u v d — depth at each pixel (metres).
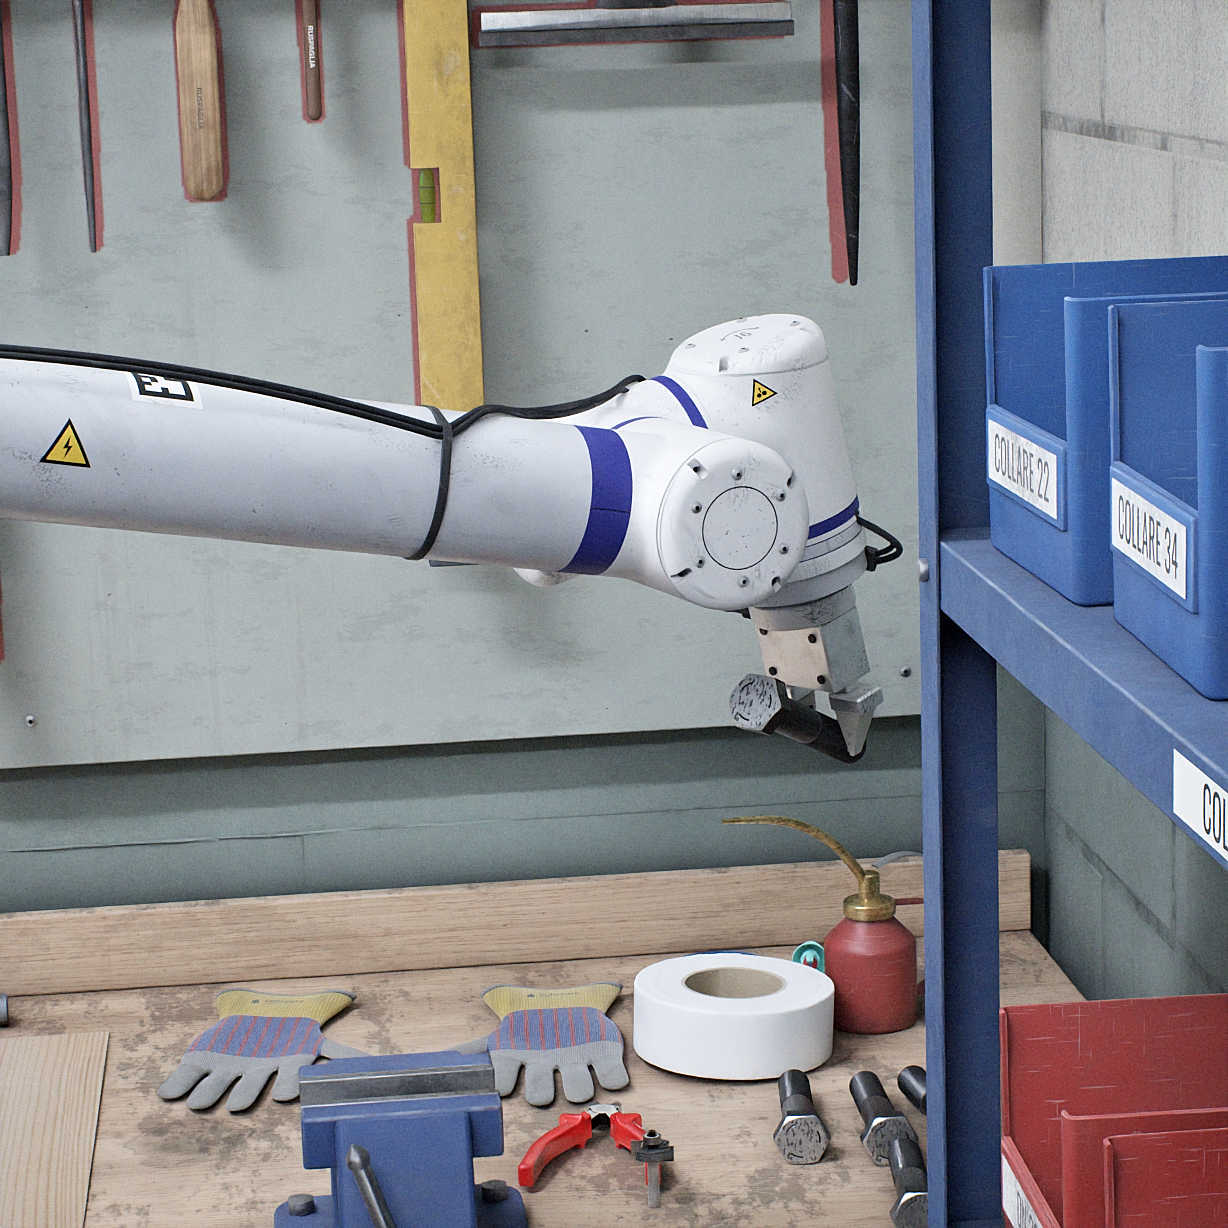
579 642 2.683
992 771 1.494
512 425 1.806
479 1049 2.501
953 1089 1.523
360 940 2.716
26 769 2.688
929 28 1.388
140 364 1.669
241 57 2.557
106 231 2.572
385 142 2.583
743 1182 2.230
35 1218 2.201
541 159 2.600
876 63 2.616
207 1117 2.393
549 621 2.677
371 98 2.575
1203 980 2.331
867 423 2.674
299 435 1.731
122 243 2.575
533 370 2.633
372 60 2.569
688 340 2.035
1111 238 2.473
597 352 2.637
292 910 2.704
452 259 2.548
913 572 2.704
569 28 2.531
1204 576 1.105
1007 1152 1.449
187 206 2.575
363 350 2.614
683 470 1.805
